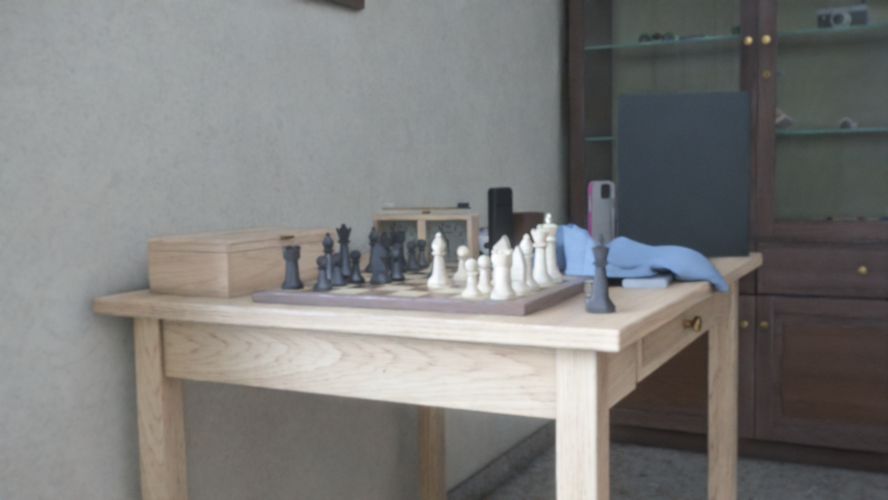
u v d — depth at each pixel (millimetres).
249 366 1326
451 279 1395
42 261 1335
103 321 1436
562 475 1112
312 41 1906
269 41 1782
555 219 3178
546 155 3090
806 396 2865
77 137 1385
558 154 3190
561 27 3189
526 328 1074
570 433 1103
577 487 1104
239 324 1267
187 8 1583
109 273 1445
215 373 1356
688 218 1818
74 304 1387
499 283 1177
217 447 1676
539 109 3025
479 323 1101
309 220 1910
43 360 1340
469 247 1693
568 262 1430
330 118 1969
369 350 1233
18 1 1290
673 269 1434
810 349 2848
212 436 1663
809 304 2837
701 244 1822
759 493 2669
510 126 2818
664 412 3075
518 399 1141
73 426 1390
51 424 1355
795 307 2856
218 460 1679
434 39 2374
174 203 1566
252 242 1395
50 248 1346
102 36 1422
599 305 1141
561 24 3188
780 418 2910
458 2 2490
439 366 1187
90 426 1418
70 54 1370
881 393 2768
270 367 1310
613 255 1558
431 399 1196
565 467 1109
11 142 1285
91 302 1415
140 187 1498
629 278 1392
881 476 2794
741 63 2868
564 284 1311
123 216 1467
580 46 3094
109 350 1448
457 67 2493
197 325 1364
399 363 1213
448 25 2442
